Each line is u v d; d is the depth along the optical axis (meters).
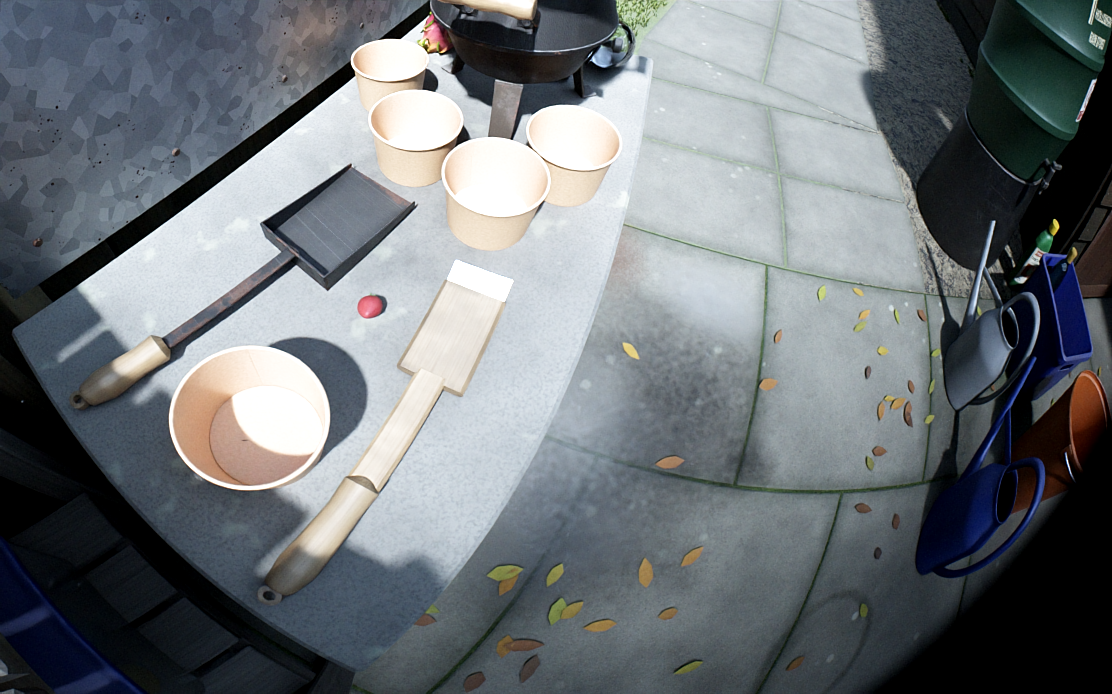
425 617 0.242
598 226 0.428
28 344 0.316
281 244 0.432
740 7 1.841
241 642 0.149
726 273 0.709
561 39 0.468
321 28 0.665
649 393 0.533
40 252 0.362
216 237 0.466
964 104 0.727
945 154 0.504
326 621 0.113
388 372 0.316
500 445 0.240
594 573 0.248
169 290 0.399
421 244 0.444
